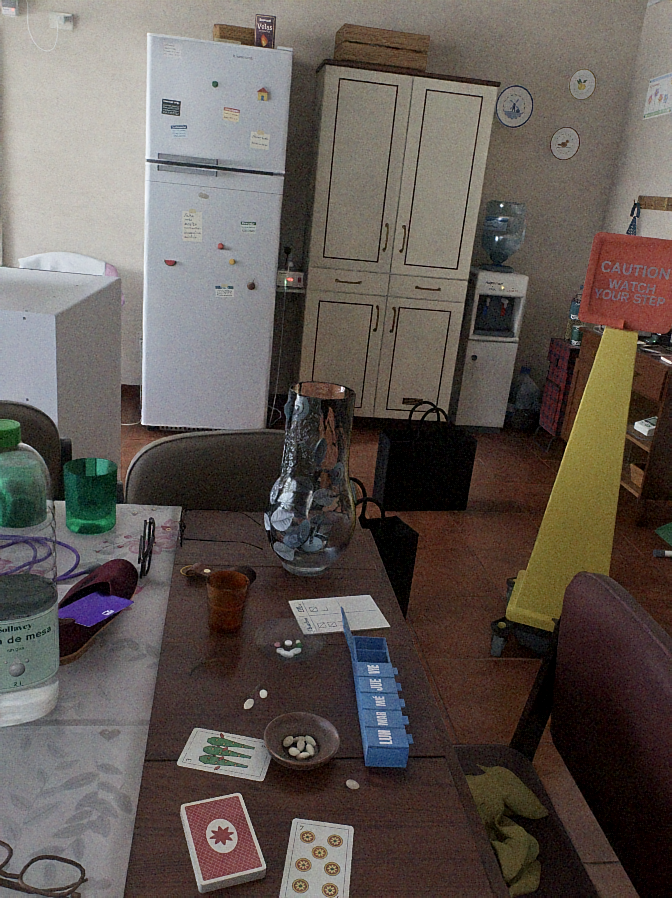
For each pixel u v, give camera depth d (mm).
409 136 3974
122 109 4132
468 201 4127
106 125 4148
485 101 3965
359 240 4122
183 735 856
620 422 2203
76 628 953
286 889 683
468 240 4199
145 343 3893
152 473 1505
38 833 711
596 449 2239
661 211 4053
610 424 2213
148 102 3521
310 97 4234
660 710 924
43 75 4028
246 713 901
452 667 2334
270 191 3719
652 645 970
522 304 4444
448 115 3964
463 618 2611
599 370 2196
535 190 4571
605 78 4405
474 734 2052
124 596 1074
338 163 3974
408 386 4443
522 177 4534
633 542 3360
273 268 3847
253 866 692
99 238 4340
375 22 4149
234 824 734
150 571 1188
